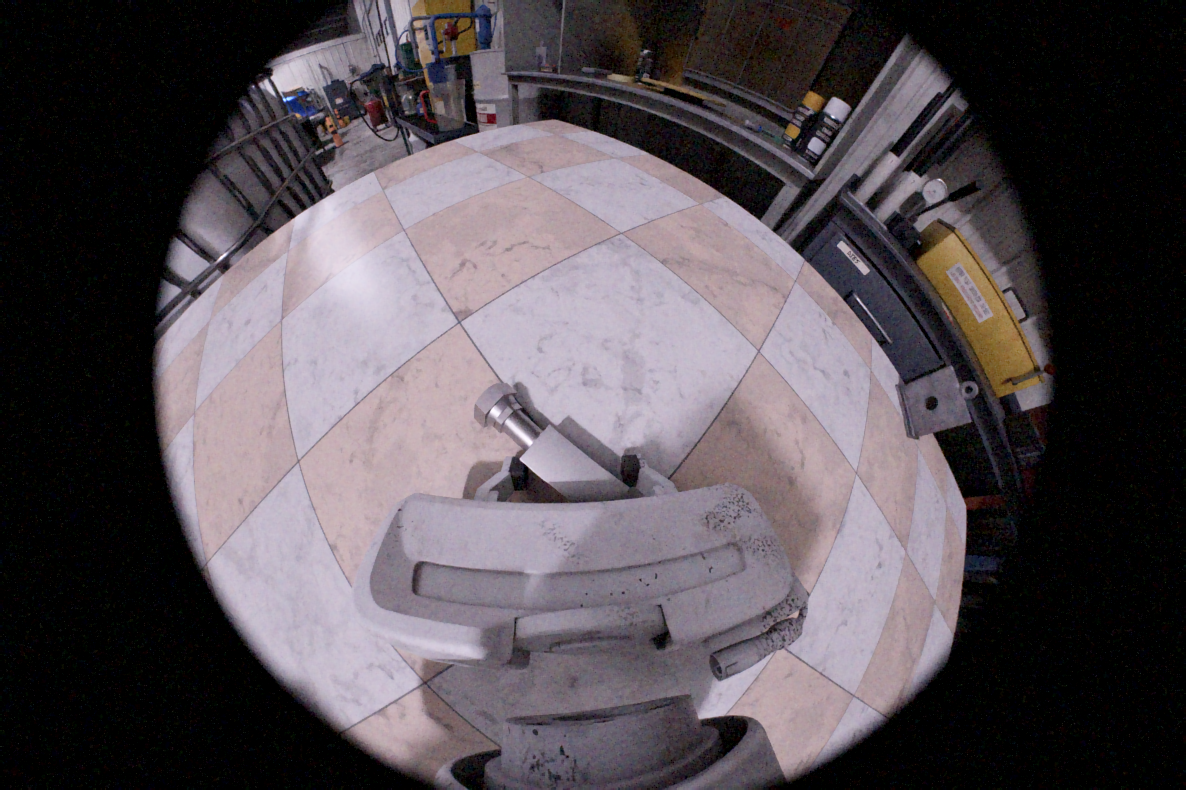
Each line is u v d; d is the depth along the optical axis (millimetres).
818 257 431
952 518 180
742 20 292
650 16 402
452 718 59
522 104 924
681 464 179
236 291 152
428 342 187
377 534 66
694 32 385
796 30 227
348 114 3484
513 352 197
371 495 126
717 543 87
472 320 203
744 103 535
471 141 409
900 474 206
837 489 185
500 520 94
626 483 152
